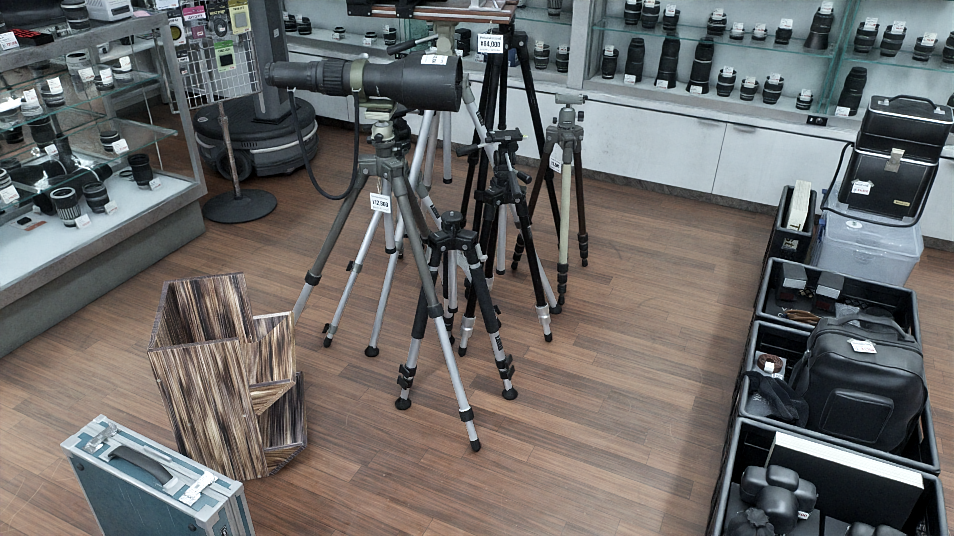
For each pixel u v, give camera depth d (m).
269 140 3.250
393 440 1.967
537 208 3.172
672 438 1.990
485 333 2.387
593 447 1.957
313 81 1.681
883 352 1.657
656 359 2.285
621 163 3.288
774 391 1.724
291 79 1.690
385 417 2.042
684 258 2.824
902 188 2.209
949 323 2.479
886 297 2.174
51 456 1.898
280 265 2.731
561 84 3.263
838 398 1.677
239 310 1.883
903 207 2.235
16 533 1.692
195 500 1.352
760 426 1.627
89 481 1.502
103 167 2.700
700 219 3.108
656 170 3.230
